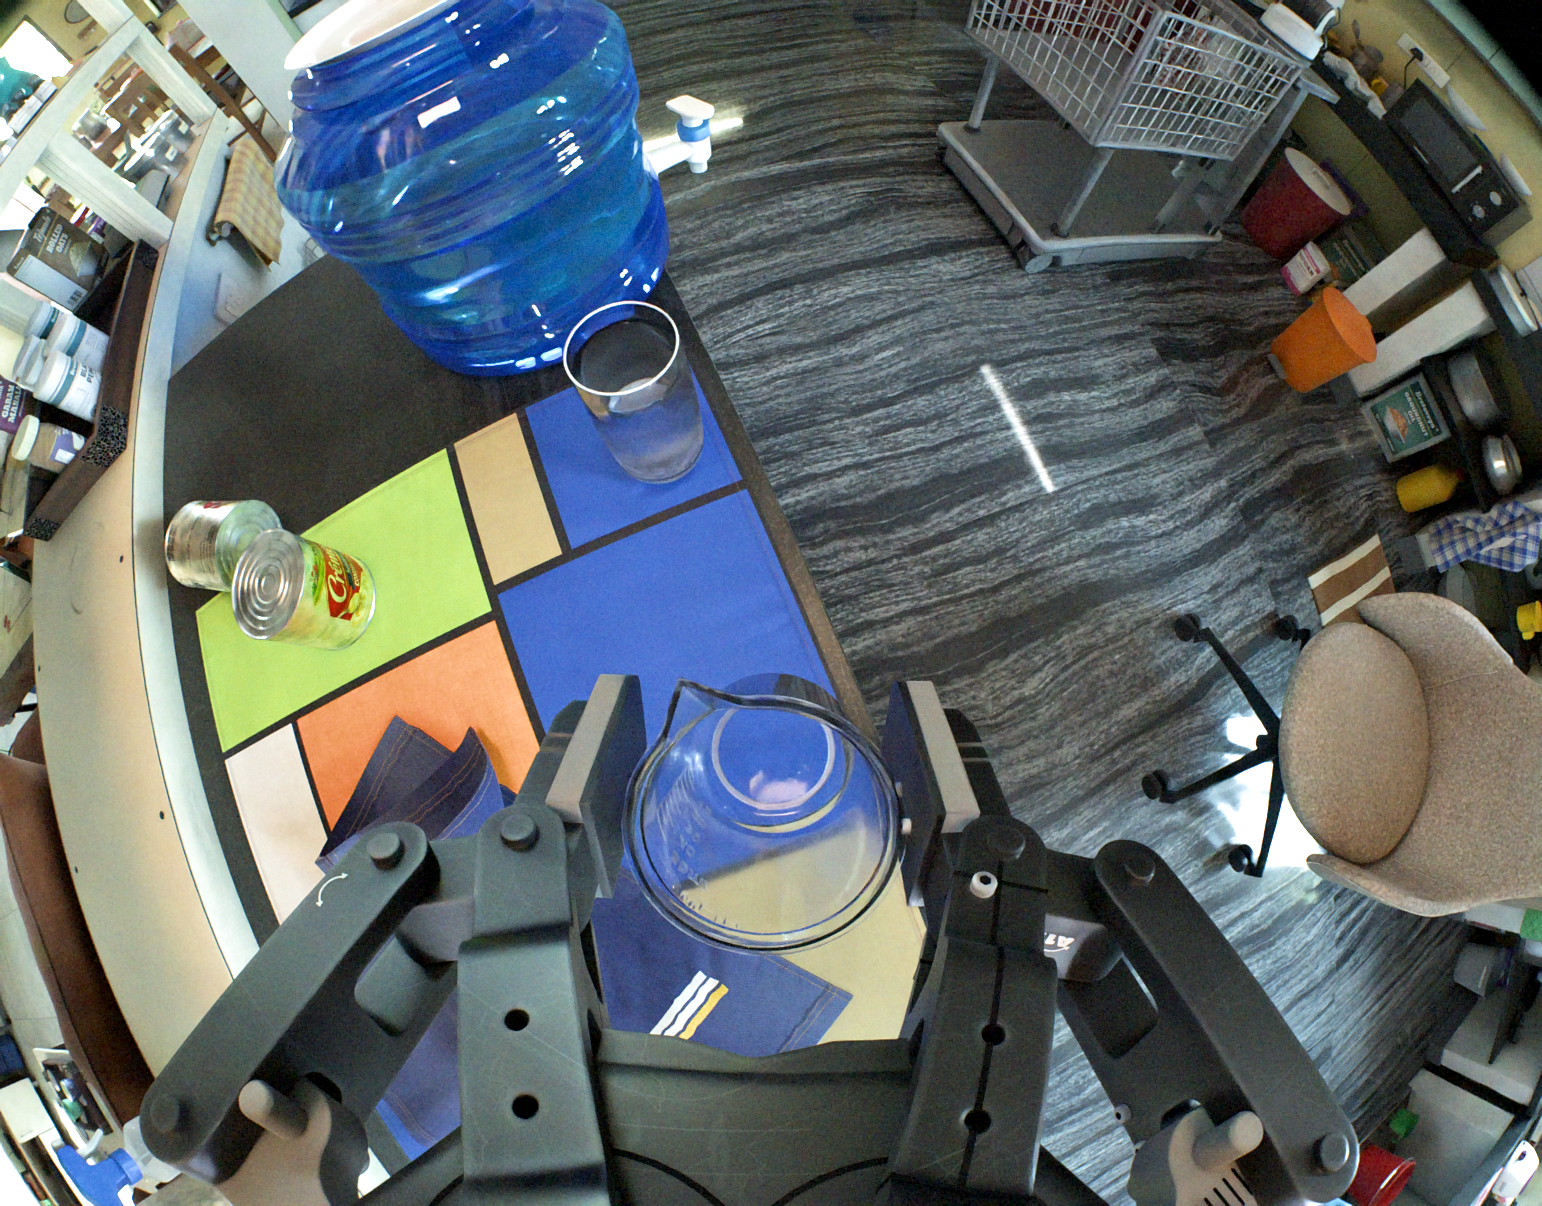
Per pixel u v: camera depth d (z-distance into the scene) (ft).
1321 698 2.368
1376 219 2.770
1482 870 1.550
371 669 1.387
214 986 1.199
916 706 0.332
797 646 1.344
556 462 1.395
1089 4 3.083
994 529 4.030
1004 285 4.142
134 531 1.318
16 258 0.795
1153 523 3.977
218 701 1.409
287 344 1.481
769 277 4.221
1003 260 4.157
